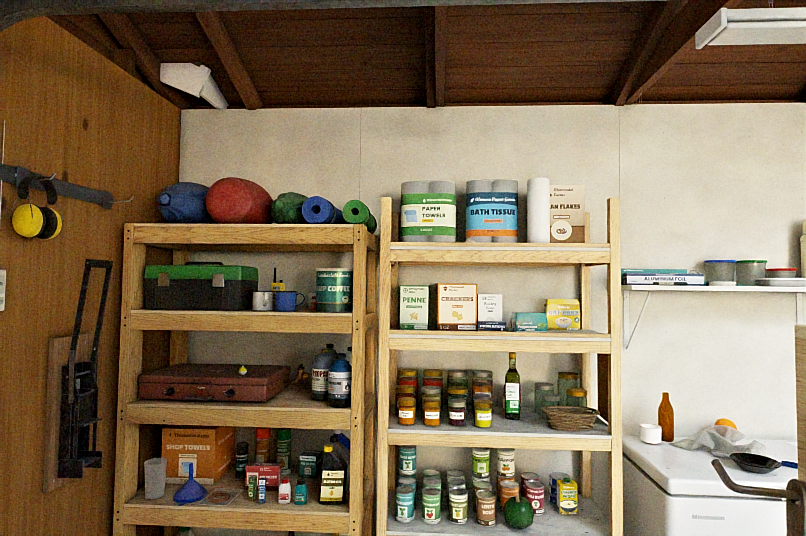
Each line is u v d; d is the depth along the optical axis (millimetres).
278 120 2384
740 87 2274
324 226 1869
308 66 2233
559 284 2266
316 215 1882
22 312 1504
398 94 2390
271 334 2338
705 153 2252
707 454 1881
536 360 2256
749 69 2169
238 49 2150
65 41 1668
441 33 1668
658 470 1717
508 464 2084
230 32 2063
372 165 2345
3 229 1436
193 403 1896
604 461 2217
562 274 2267
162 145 2258
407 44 2096
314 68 2243
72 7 1176
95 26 1945
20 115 1491
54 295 1629
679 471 1702
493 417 2043
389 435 1859
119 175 1956
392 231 2262
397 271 2253
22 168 1481
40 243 1570
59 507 1659
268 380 1915
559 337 1835
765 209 2225
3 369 1440
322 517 1819
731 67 2161
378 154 2346
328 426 1833
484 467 2087
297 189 2363
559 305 2145
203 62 2229
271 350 2334
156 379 1924
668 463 1779
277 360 2330
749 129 2245
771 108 2243
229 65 2119
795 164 2226
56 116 1631
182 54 2188
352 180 2348
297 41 2098
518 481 2236
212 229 1895
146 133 2134
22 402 1507
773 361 2192
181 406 1871
